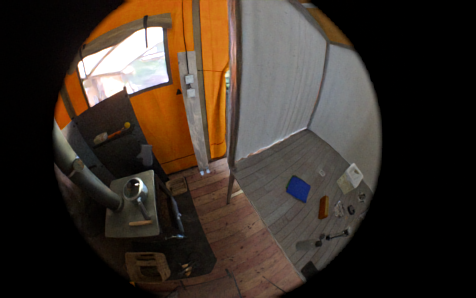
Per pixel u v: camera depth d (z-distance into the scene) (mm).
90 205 358
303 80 527
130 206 460
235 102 394
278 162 671
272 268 465
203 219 1004
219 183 1379
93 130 530
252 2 167
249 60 342
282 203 449
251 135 611
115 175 889
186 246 737
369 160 274
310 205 393
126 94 572
